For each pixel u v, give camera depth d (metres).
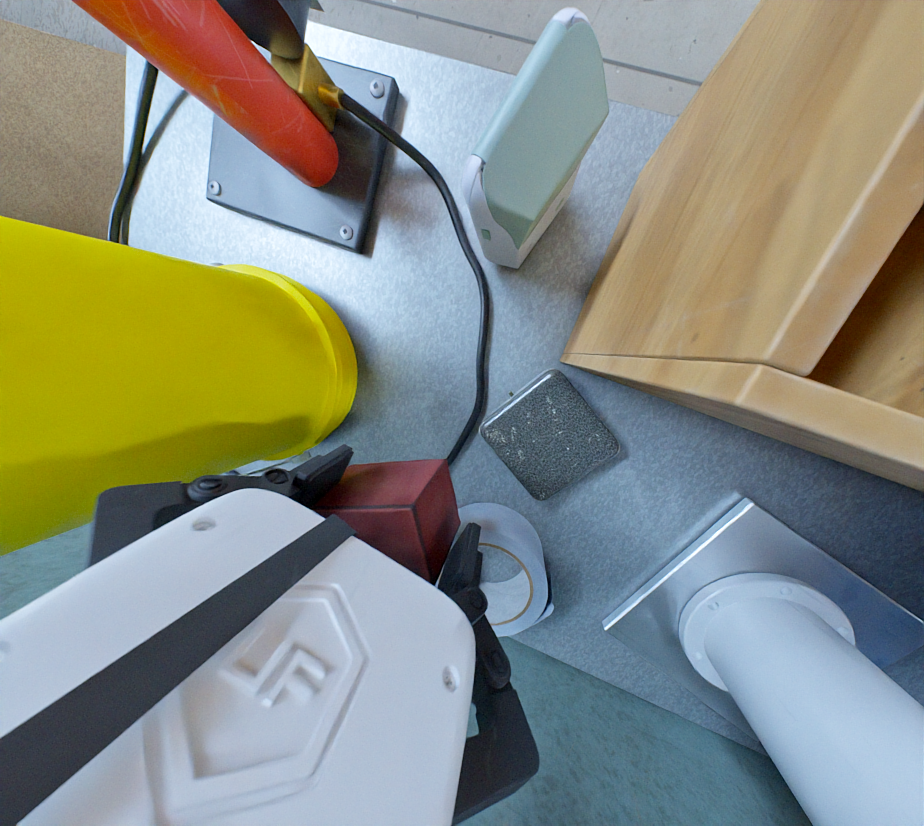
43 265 0.107
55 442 0.102
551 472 0.241
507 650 0.303
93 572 0.061
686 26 0.591
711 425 0.230
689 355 0.065
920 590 0.227
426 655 0.078
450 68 0.214
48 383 0.099
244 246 0.270
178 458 0.146
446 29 0.664
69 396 0.104
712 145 0.097
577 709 0.272
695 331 0.066
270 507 0.092
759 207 0.061
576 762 0.235
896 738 0.147
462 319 0.248
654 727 0.280
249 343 0.172
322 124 0.217
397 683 0.069
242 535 0.080
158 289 0.139
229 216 0.267
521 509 0.274
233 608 0.062
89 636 0.052
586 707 0.276
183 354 0.138
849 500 0.224
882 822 0.132
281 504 0.095
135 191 0.279
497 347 0.248
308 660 0.064
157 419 0.130
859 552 0.230
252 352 0.173
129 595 0.059
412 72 0.219
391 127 0.229
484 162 0.125
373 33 0.691
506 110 0.118
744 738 0.280
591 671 0.295
